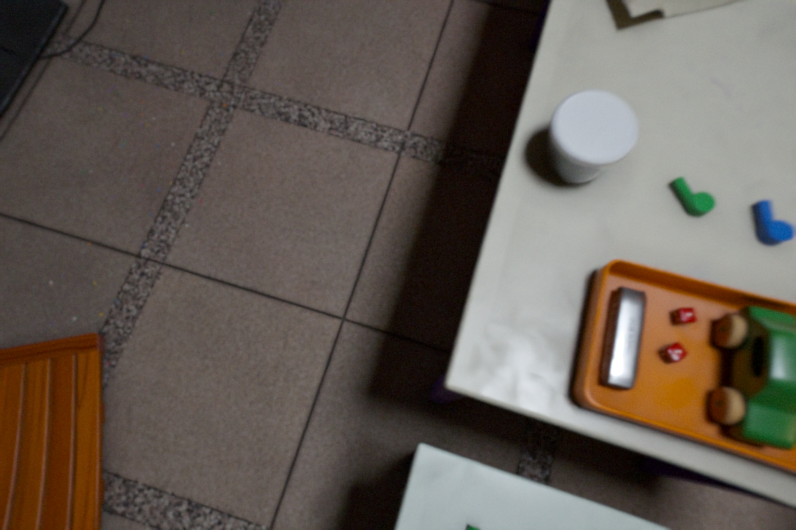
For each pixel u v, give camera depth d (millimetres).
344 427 1206
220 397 1232
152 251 1347
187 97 1485
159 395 1235
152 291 1313
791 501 480
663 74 615
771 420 462
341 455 1188
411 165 1412
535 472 1174
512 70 1498
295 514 1153
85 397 1205
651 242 553
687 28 634
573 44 630
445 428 1203
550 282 541
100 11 1577
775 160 579
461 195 1383
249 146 1435
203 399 1231
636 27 636
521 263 548
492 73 1496
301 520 1149
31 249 1351
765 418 463
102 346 1260
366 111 1464
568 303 534
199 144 1440
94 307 1302
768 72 612
